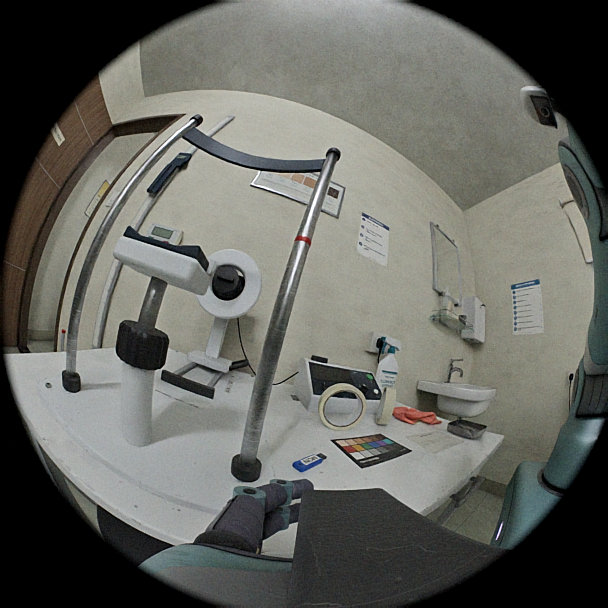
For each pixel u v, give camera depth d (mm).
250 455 119
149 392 103
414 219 1026
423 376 865
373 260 836
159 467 71
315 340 688
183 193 574
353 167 915
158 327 497
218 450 139
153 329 116
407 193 1063
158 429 119
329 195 803
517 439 426
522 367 643
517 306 803
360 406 327
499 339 916
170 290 530
